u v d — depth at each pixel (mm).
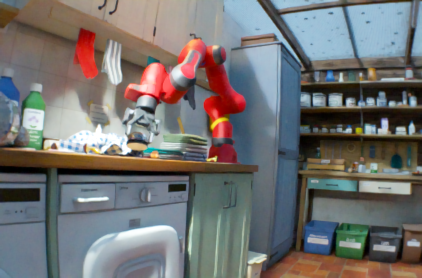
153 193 1017
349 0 2040
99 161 771
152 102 1004
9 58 1001
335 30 2595
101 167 777
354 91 3114
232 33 2679
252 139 2457
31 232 626
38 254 639
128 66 1603
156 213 1039
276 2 2297
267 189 2351
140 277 914
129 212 926
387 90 2902
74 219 743
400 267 2198
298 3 2258
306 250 2829
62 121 1259
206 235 1303
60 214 708
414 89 2729
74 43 1280
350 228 2981
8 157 543
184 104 2089
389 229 2742
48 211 665
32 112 963
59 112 1242
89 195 775
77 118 1332
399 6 1960
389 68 2893
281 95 2380
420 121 2682
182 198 1161
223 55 1364
